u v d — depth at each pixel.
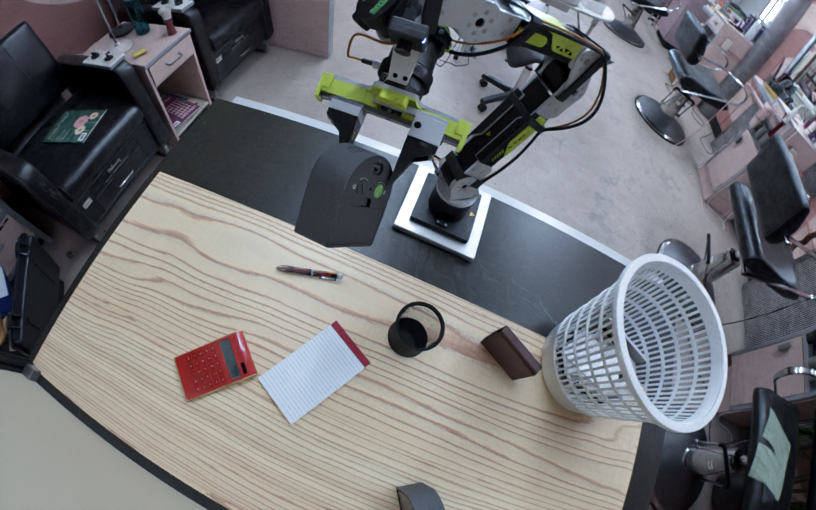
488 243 0.752
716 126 2.065
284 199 0.786
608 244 1.570
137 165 1.494
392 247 0.743
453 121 0.353
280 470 0.573
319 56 2.062
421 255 0.737
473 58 2.127
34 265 1.079
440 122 0.346
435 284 0.712
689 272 0.435
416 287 0.708
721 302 1.449
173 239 0.744
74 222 1.246
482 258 0.737
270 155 0.836
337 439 0.596
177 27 1.339
